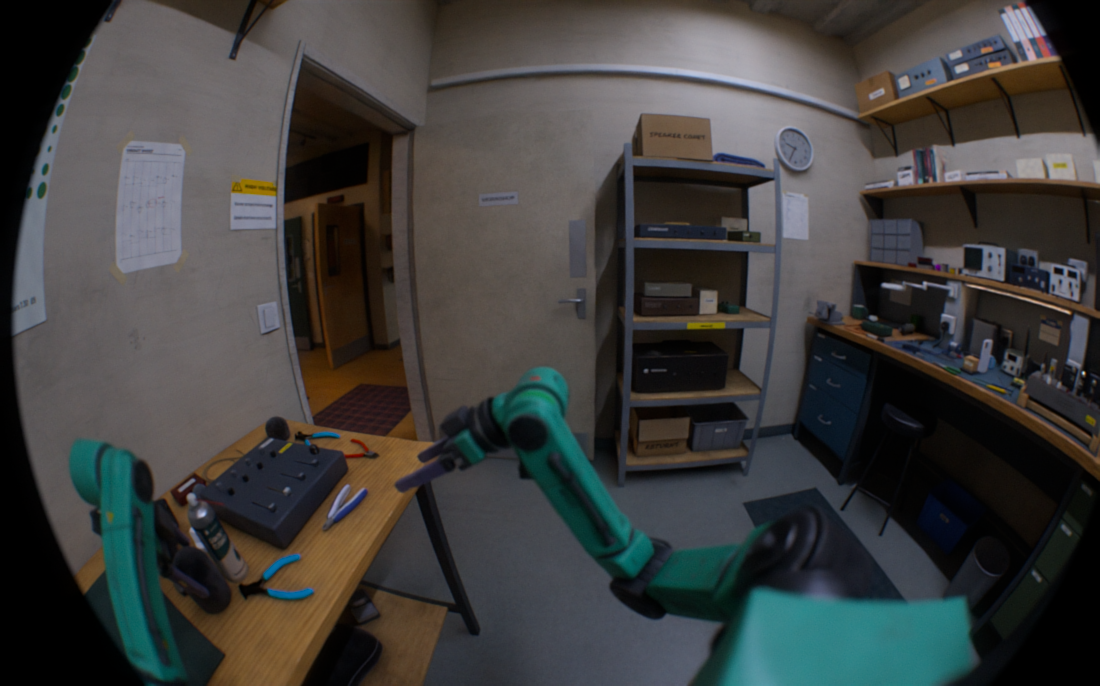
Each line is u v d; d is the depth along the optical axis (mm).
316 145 3825
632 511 1581
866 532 1062
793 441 2032
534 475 332
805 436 2065
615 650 816
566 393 402
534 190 1718
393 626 696
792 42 1536
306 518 415
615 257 1935
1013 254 578
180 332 451
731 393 1662
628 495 1711
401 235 1825
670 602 283
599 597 1067
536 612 995
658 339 2028
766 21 1514
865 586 129
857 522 1151
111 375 222
